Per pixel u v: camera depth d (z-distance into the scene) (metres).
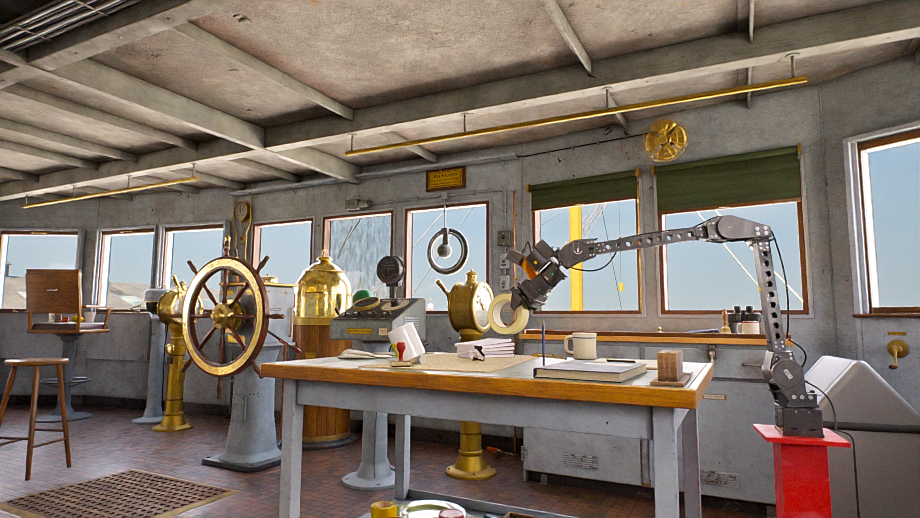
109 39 2.436
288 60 2.943
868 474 1.983
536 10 2.449
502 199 4.352
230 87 3.295
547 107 3.575
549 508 2.892
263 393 3.784
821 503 1.318
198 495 3.037
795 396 1.360
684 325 3.498
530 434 3.353
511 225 4.294
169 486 3.188
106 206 6.359
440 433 4.370
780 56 2.552
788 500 1.340
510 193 4.325
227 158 4.261
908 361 2.690
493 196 4.390
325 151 4.558
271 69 3.014
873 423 1.994
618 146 3.861
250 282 3.546
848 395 2.023
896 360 2.696
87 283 6.298
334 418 4.264
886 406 1.992
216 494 3.083
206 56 2.904
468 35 2.670
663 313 3.574
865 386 2.014
